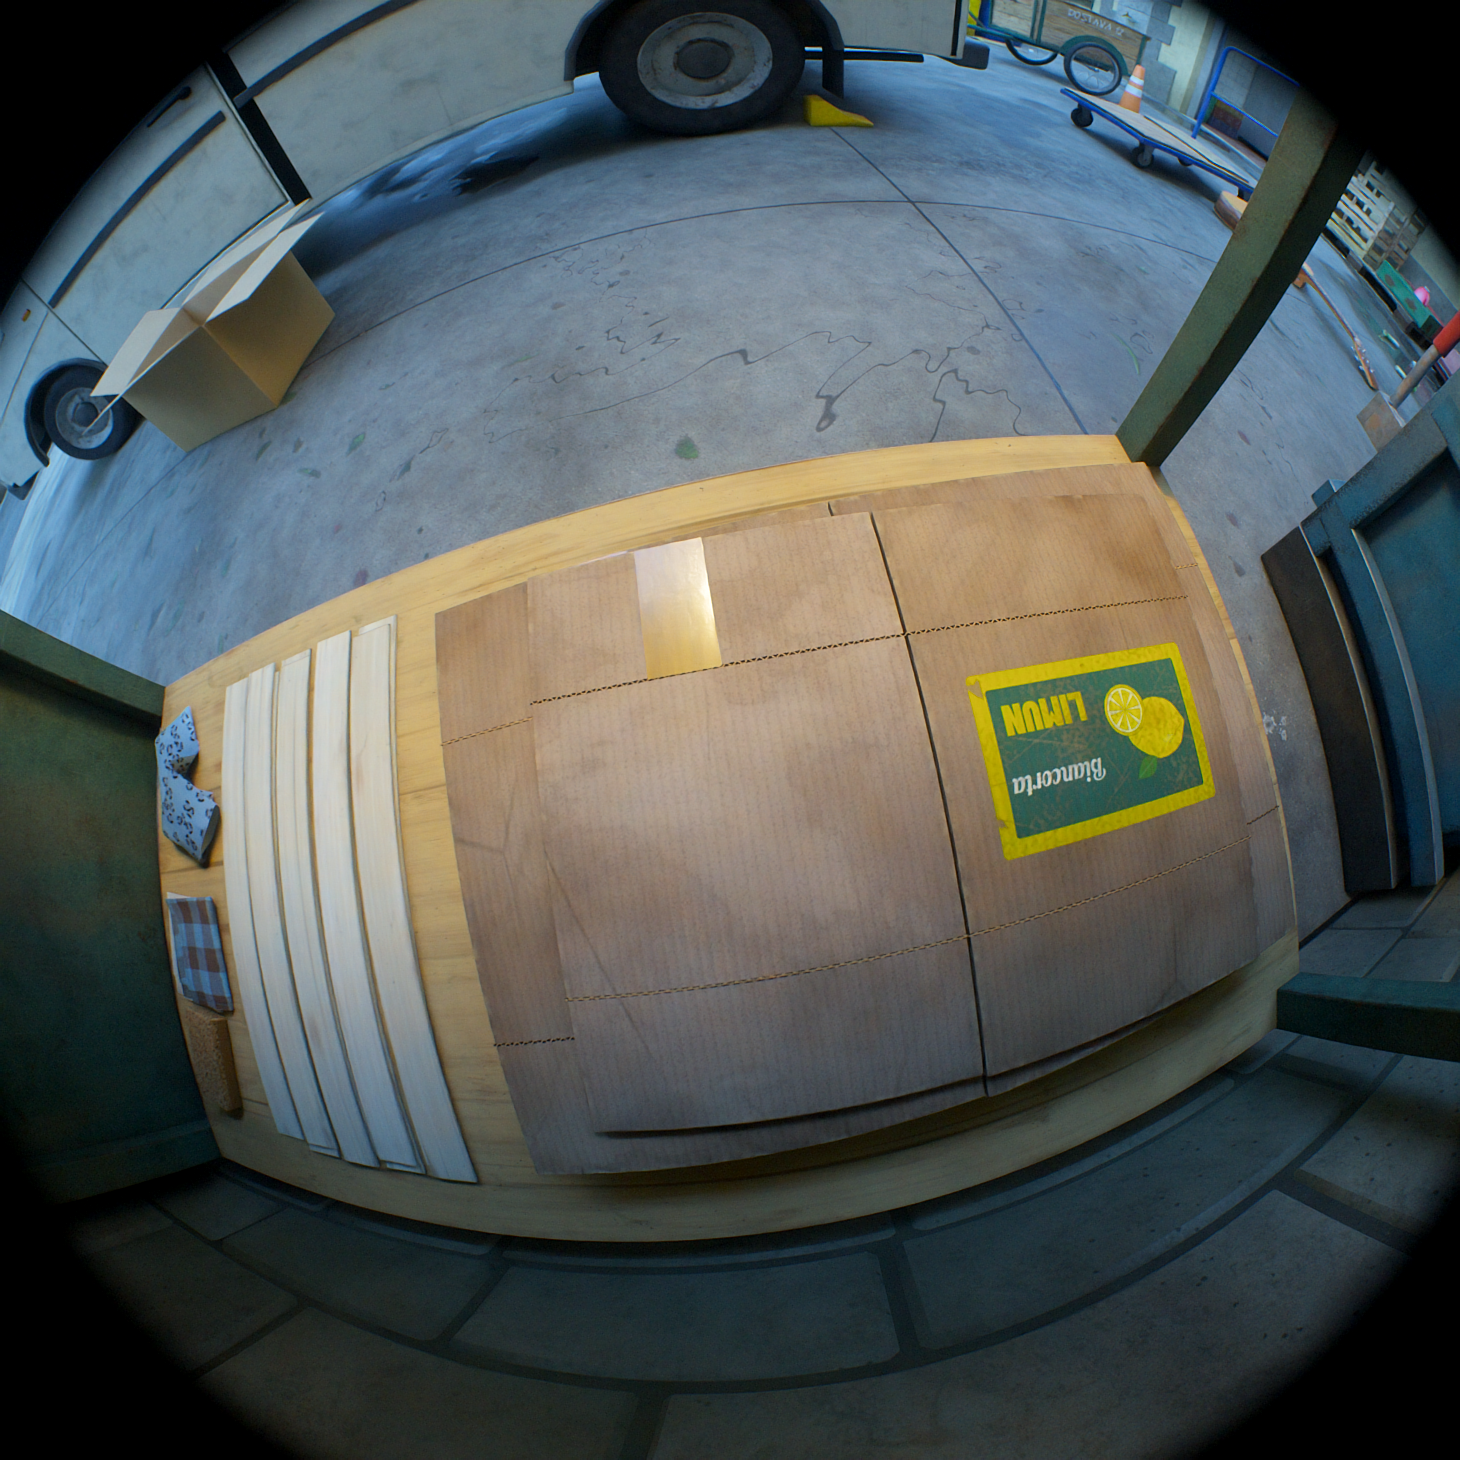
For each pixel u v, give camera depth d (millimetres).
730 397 758
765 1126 309
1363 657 481
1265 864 312
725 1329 254
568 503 735
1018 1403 117
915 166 947
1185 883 310
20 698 237
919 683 355
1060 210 893
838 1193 338
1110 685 344
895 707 352
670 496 469
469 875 356
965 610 363
